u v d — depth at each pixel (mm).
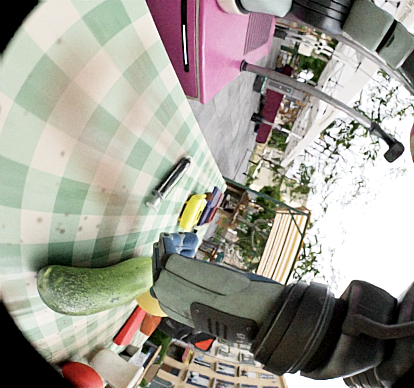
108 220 104
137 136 107
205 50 255
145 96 94
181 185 234
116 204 109
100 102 62
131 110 89
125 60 61
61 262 54
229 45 324
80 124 55
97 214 89
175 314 74
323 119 3334
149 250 202
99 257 98
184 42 242
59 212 54
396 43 83
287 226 3741
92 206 83
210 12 186
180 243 124
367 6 71
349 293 50
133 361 147
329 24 153
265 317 58
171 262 79
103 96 62
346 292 56
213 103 1802
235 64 424
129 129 95
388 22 65
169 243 101
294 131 7951
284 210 4448
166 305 76
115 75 62
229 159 4424
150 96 99
